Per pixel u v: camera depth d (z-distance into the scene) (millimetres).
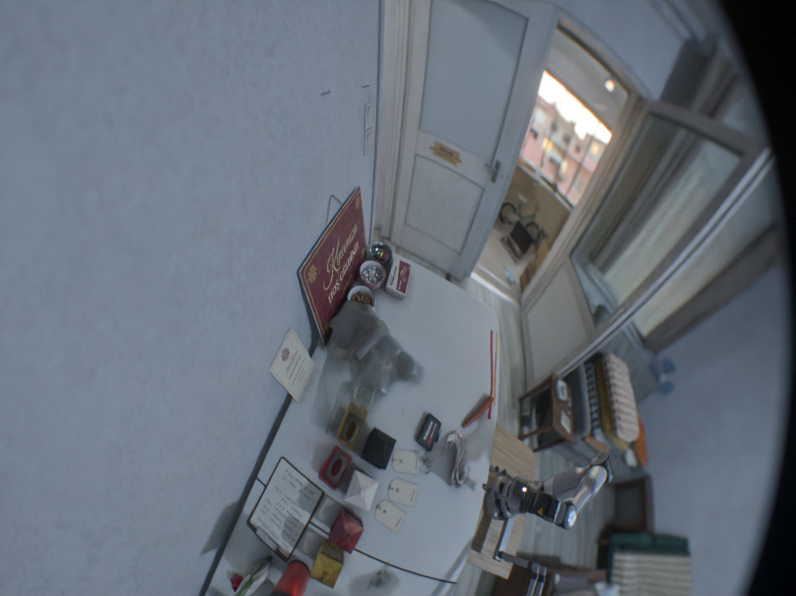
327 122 357
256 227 301
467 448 490
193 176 161
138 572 112
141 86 56
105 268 90
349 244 668
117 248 99
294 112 262
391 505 449
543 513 177
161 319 177
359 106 449
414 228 1714
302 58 207
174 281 185
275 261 383
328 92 285
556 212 1559
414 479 476
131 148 77
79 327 69
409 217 1670
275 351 490
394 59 834
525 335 1364
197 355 253
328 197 495
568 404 655
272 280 394
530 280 1497
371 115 526
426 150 1156
